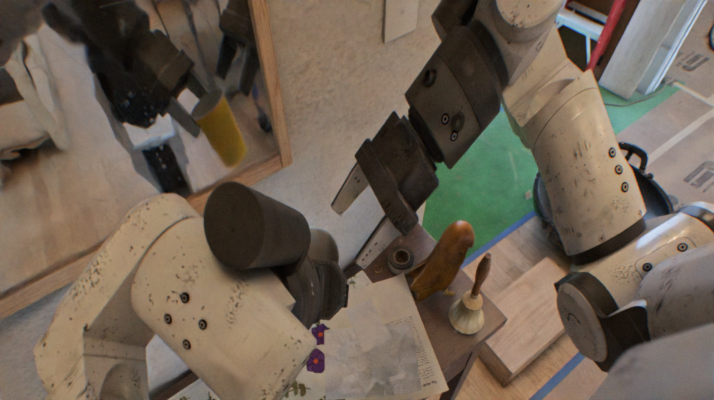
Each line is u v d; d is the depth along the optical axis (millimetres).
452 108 330
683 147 2209
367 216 782
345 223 753
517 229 1970
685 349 66
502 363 1481
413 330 741
